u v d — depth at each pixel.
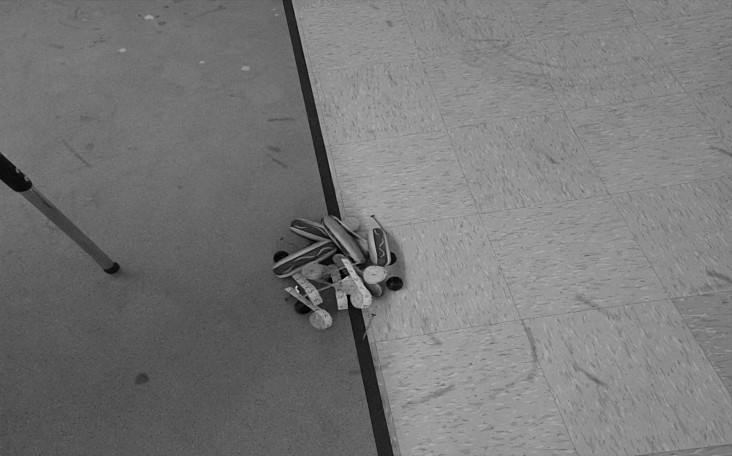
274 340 1.227
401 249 1.343
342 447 1.107
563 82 1.626
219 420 1.141
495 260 1.320
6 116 1.600
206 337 1.235
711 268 1.298
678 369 1.177
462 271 1.307
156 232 1.386
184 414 1.150
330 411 1.143
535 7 1.801
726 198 1.397
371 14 1.810
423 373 1.180
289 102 1.615
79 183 1.472
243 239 1.369
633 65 1.650
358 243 1.320
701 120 1.531
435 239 1.355
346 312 1.258
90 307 1.283
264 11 1.829
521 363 1.187
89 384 1.189
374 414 1.136
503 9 1.802
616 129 1.526
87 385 1.189
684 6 1.771
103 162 1.509
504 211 1.394
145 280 1.315
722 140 1.493
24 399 1.179
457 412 1.137
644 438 1.108
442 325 1.236
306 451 1.105
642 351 1.198
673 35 1.707
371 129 1.553
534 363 1.187
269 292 1.290
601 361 1.187
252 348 1.219
